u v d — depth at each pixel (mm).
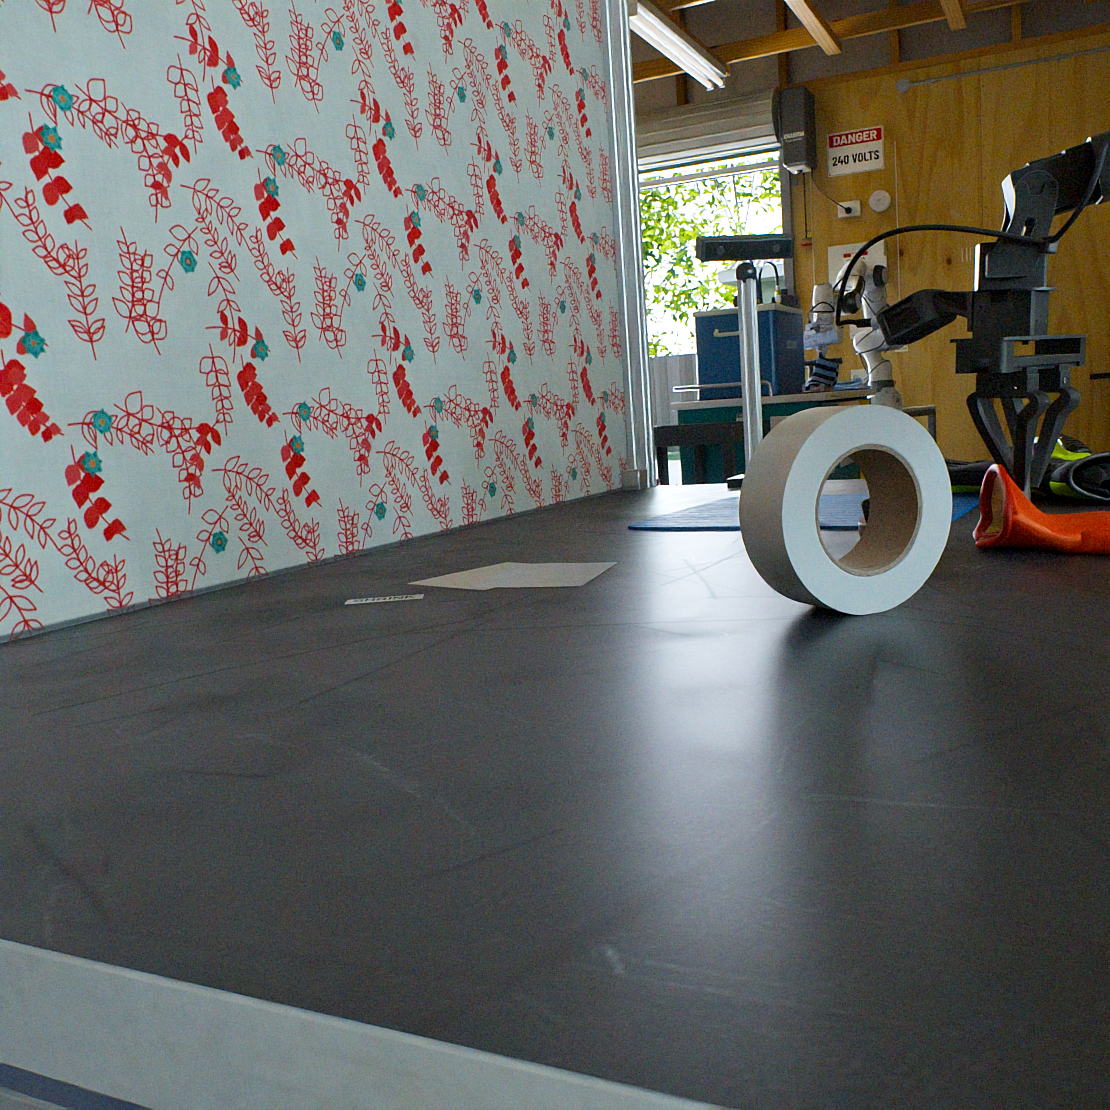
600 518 1133
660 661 487
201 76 796
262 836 310
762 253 1377
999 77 5569
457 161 1112
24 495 663
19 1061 261
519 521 1160
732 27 6175
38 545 672
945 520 571
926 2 5106
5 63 653
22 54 664
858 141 5901
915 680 426
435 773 355
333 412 930
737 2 6144
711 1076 186
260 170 851
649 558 814
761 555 558
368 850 294
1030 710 377
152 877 286
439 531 1078
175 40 774
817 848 275
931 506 567
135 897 275
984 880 251
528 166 1250
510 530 1077
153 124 755
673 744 367
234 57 826
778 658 477
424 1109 206
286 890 273
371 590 753
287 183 879
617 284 1476
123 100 732
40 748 416
